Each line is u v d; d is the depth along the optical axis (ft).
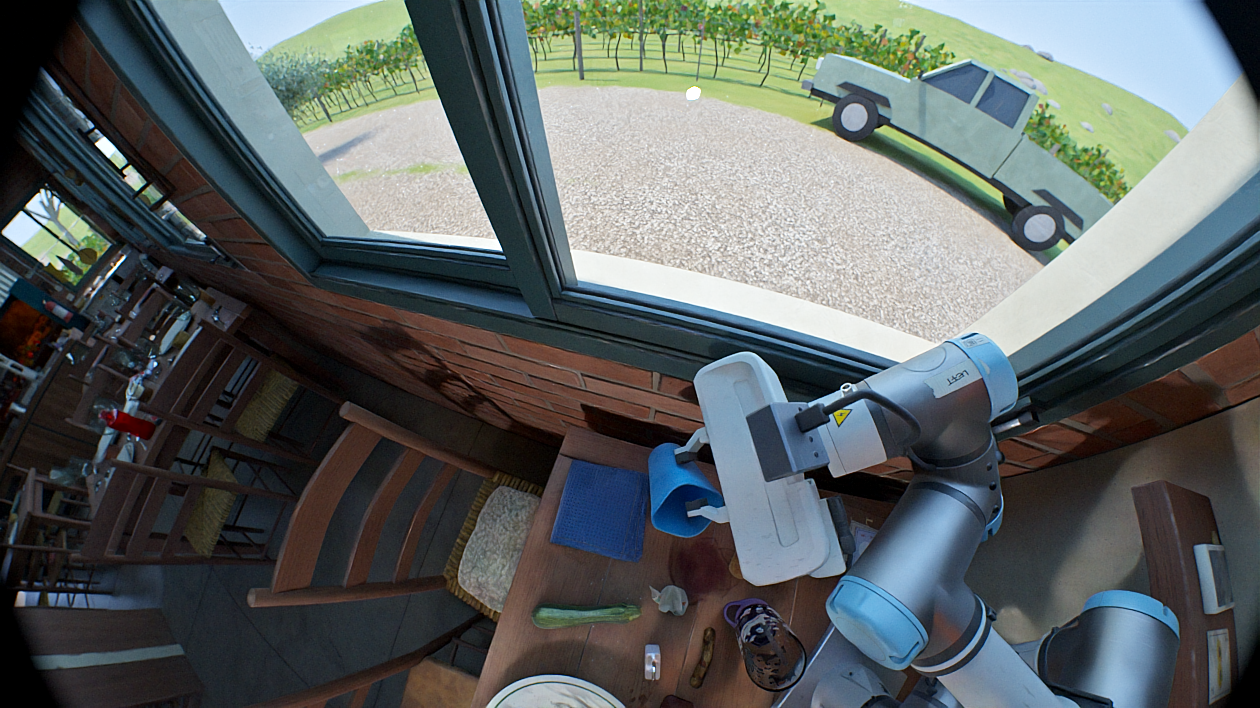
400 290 1.225
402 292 1.237
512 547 2.096
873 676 0.929
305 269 1.334
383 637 2.687
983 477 0.439
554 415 2.398
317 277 1.361
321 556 3.082
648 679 1.118
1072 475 0.748
